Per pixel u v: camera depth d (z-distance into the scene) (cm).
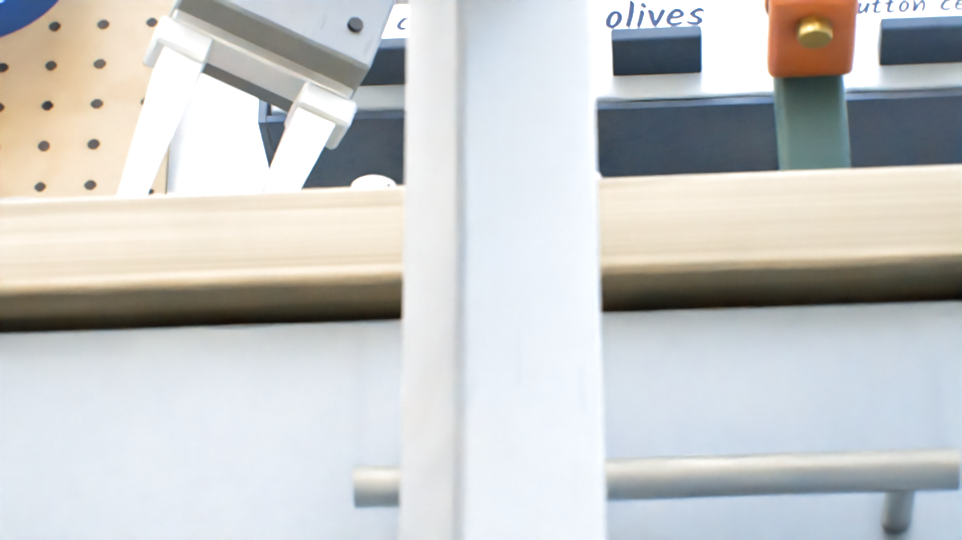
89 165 141.6
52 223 80.7
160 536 76.9
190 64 105.7
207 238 80.1
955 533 75.3
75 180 141.2
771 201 79.5
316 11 106.5
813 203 79.3
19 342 80.3
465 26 58.6
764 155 129.1
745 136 127.7
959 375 77.7
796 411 77.5
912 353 78.1
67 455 78.3
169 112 104.5
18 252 80.3
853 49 97.4
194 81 105.4
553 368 55.4
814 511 75.9
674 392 78.0
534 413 54.7
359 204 80.3
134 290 79.6
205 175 143.5
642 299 80.0
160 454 78.2
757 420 77.4
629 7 128.3
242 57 107.0
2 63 145.1
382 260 79.4
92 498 77.6
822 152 97.4
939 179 79.5
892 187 79.4
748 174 80.0
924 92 125.1
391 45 125.2
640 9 128.2
